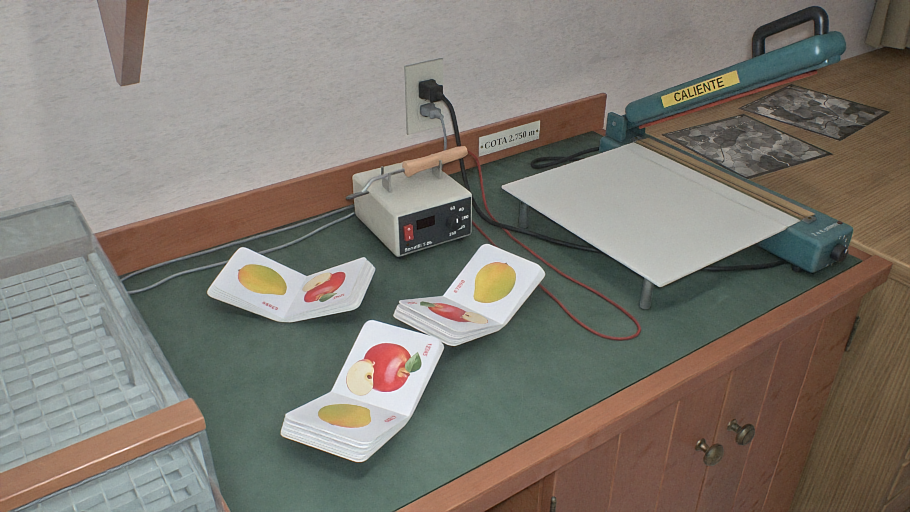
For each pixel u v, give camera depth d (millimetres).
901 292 1198
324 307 996
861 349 1287
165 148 1076
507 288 1034
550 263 1135
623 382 918
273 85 1125
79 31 948
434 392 903
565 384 915
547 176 1231
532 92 1422
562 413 874
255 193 1175
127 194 1074
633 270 1011
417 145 1315
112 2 873
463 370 936
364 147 1265
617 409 879
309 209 1243
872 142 1545
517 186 1202
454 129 1235
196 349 969
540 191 1188
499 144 1413
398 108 1268
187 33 1023
